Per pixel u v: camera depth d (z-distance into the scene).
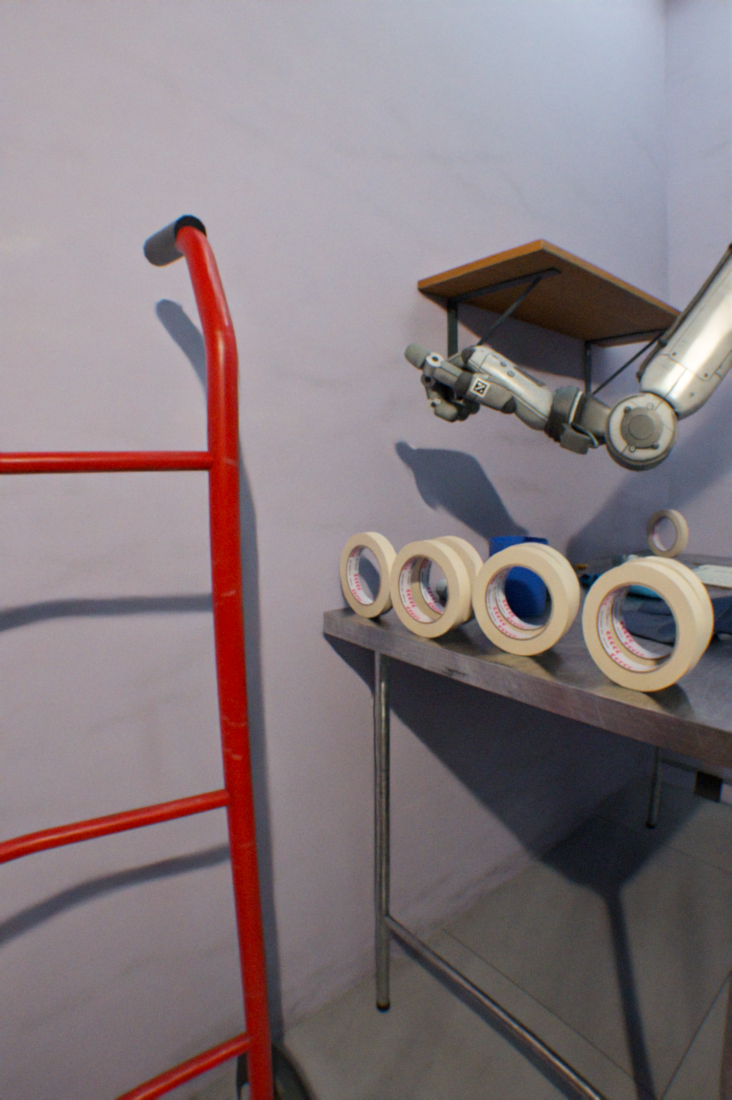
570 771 1.329
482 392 0.625
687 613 0.440
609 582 0.499
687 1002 0.870
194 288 0.445
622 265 1.304
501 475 1.055
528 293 0.819
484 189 0.972
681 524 1.206
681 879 1.169
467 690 1.045
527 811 1.224
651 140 1.380
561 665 0.557
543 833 1.281
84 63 0.554
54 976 0.610
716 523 1.443
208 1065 0.483
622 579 0.488
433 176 0.891
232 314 0.697
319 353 0.784
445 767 1.027
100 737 0.633
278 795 0.799
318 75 0.737
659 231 1.429
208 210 0.661
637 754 1.579
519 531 1.104
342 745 0.867
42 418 0.570
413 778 0.975
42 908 0.598
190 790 0.711
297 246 0.745
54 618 0.594
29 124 0.529
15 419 0.553
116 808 0.649
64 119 0.548
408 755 0.962
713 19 1.309
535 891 1.168
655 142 1.395
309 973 0.862
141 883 0.674
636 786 1.579
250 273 0.706
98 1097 0.653
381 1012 0.877
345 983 0.916
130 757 0.658
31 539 0.573
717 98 1.319
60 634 0.599
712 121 1.334
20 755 0.577
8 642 0.565
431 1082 0.759
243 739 0.468
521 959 0.981
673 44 1.385
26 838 0.390
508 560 0.594
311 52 0.726
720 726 0.399
